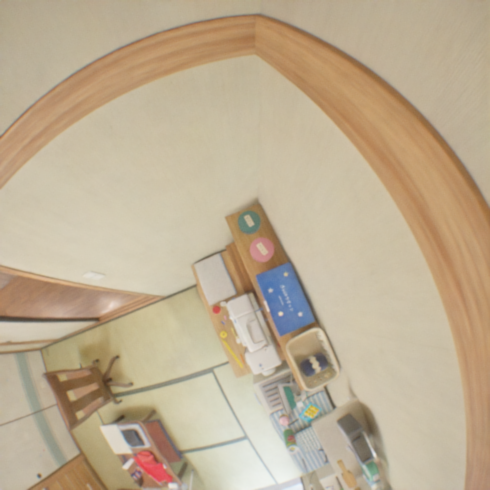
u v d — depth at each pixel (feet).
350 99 0.505
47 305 5.977
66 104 0.584
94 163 1.105
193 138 1.393
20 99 0.380
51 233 1.386
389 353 0.970
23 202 0.904
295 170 1.316
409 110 0.344
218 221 2.993
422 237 0.494
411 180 0.454
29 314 5.796
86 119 0.781
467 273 0.357
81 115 0.702
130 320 5.999
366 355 1.293
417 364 0.723
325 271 1.551
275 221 2.421
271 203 2.256
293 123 1.030
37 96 0.447
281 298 2.258
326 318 1.960
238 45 0.745
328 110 0.636
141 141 1.179
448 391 0.509
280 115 1.116
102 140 0.985
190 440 4.914
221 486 4.318
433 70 0.237
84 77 0.525
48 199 1.071
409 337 0.759
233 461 4.707
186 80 0.902
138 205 1.819
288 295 2.266
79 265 2.165
